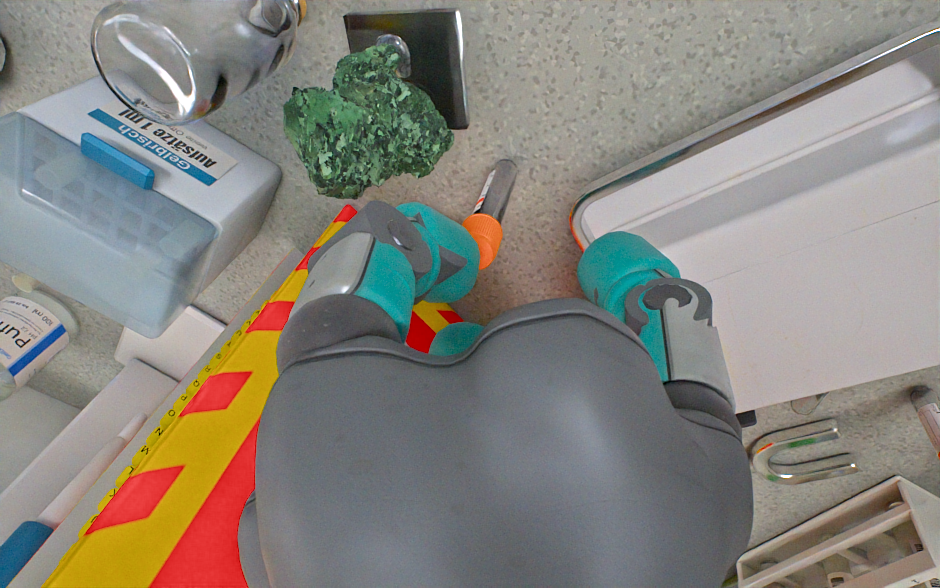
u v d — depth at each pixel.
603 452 0.088
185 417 0.200
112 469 0.223
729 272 0.234
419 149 0.215
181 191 0.265
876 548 0.406
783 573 0.408
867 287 0.223
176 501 0.186
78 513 0.209
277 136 0.302
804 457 0.371
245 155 0.303
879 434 0.347
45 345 0.402
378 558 0.081
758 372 0.256
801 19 0.226
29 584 0.191
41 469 0.354
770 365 0.252
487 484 0.089
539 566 0.082
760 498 0.403
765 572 0.417
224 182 0.283
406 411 0.093
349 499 0.085
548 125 0.271
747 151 0.245
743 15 0.229
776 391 0.258
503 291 0.336
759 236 0.223
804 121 0.233
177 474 0.190
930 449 0.347
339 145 0.187
